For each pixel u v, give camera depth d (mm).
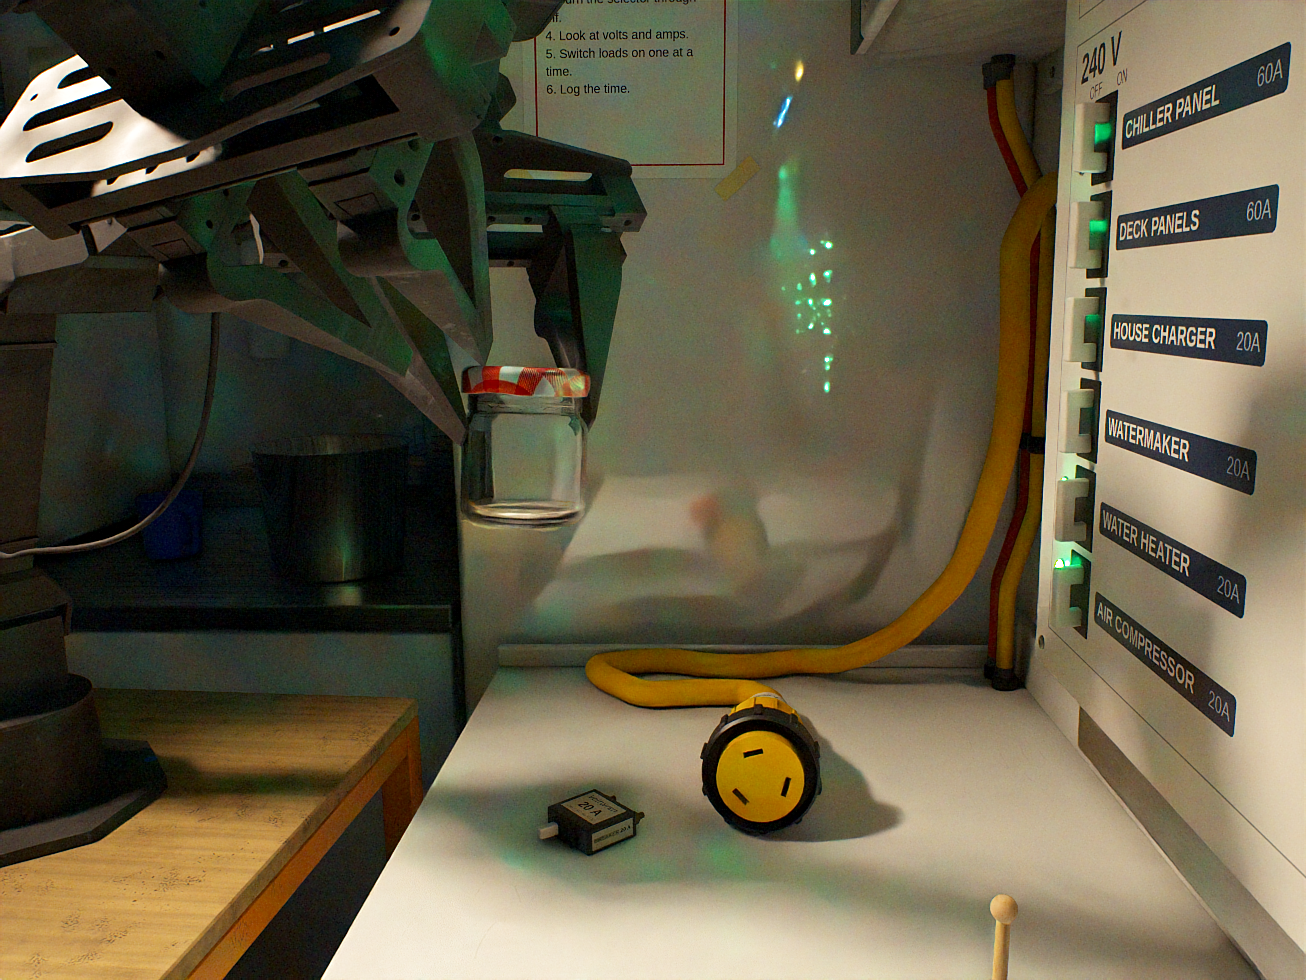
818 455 1105
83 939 622
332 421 1791
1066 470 539
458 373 1110
